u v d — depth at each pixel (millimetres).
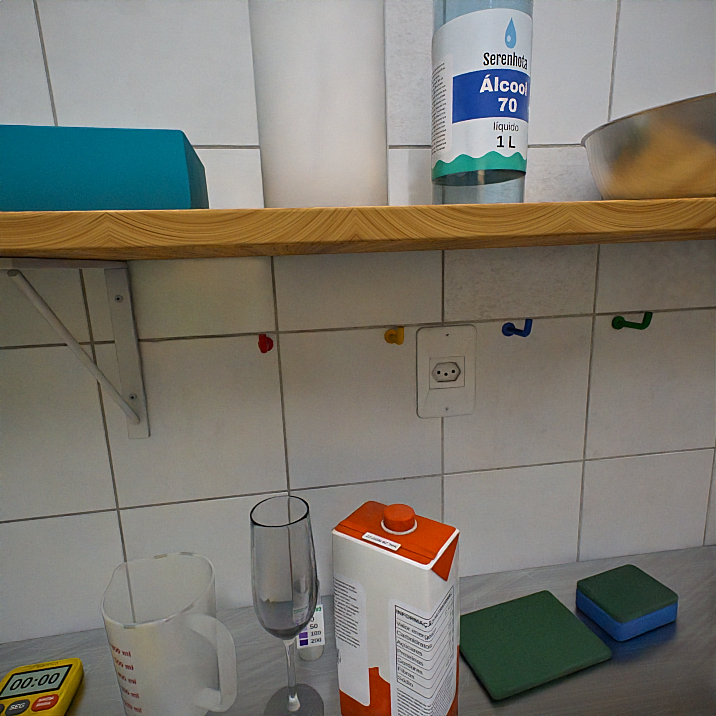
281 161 361
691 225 305
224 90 471
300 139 350
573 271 566
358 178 362
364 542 381
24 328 487
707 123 352
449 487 601
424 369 559
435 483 596
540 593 575
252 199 495
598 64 522
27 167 303
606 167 426
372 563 378
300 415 551
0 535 526
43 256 308
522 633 515
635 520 655
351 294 531
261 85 362
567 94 523
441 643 379
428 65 495
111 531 545
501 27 355
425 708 373
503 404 589
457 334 556
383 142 382
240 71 470
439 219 279
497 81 363
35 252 252
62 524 534
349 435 565
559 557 648
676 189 386
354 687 419
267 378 536
